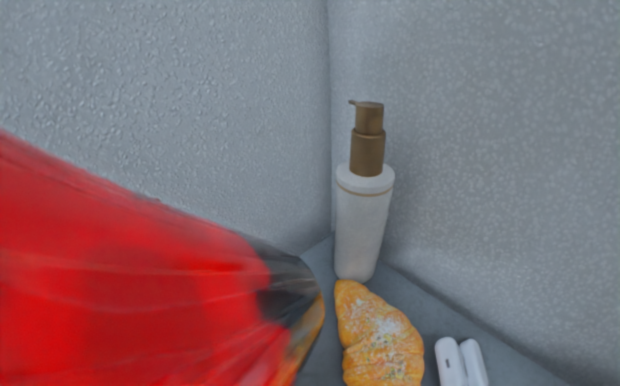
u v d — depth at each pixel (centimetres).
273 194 28.6
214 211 24.0
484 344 17.9
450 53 15.2
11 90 8.2
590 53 7.0
